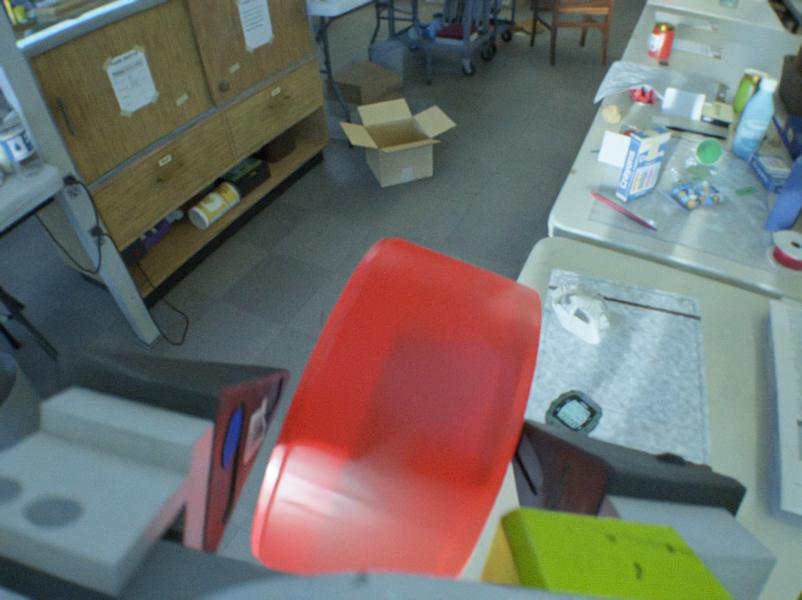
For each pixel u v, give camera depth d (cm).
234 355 154.8
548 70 323.6
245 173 199.2
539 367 54.7
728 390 51.1
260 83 180.7
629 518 6.3
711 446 46.5
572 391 43.1
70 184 114.4
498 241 189.5
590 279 64.5
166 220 184.8
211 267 186.9
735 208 76.0
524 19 425.0
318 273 181.0
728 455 45.5
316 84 211.4
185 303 173.1
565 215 75.7
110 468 5.6
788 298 61.8
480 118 269.2
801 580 35.7
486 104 283.0
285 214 209.7
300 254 189.5
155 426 6.2
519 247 186.4
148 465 5.9
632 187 75.9
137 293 148.5
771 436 45.7
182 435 6.1
